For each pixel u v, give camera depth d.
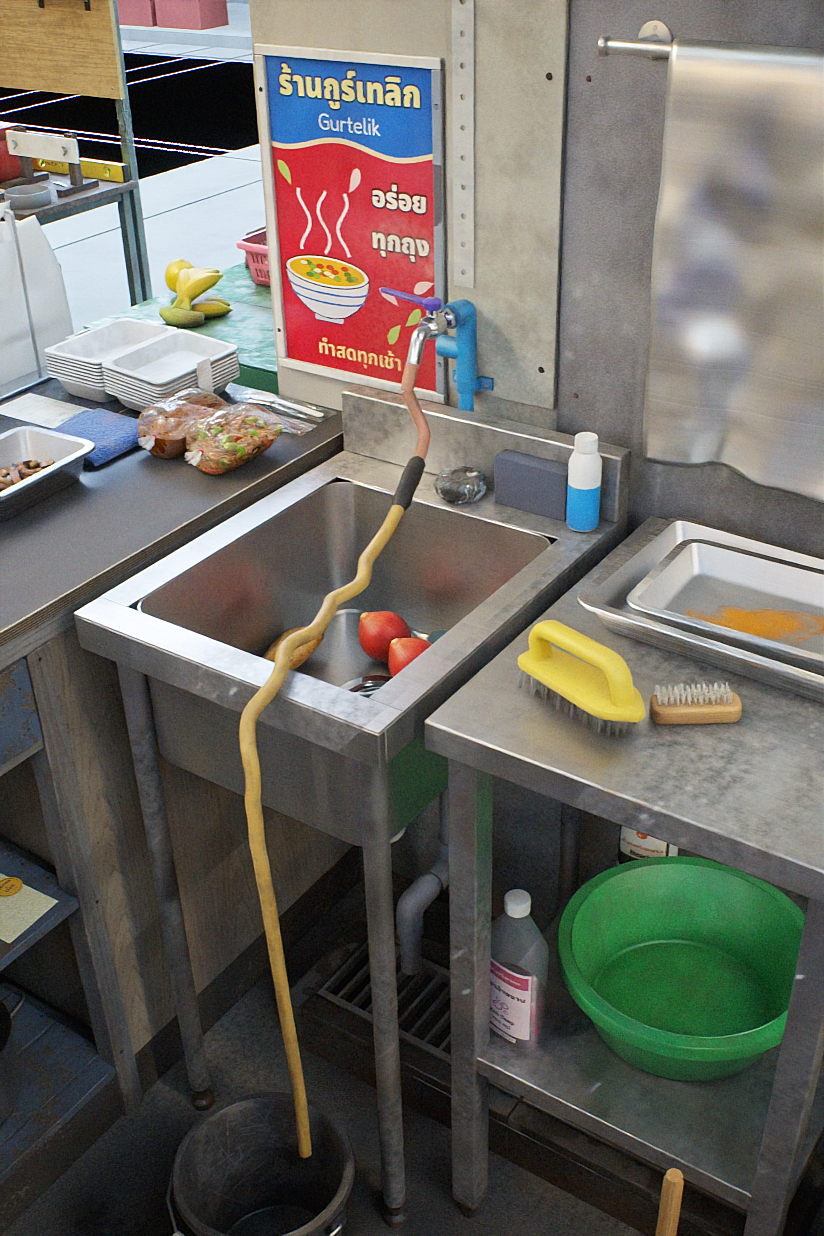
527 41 1.590
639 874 1.807
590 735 1.370
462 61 1.648
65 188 3.897
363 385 2.003
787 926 1.725
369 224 1.855
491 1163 1.960
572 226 1.678
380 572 1.921
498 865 2.329
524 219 1.704
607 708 1.349
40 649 1.602
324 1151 1.808
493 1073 1.680
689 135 1.449
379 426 1.895
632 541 1.728
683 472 1.751
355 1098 2.067
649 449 1.653
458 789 1.464
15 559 1.663
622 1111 1.609
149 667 1.538
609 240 1.658
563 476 1.713
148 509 1.773
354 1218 1.887
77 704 1.694
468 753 1.384
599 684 1.386
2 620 1.536
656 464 1.769
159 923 1.980
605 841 2.151
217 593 1.728
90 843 1.785
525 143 1.654
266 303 2.602
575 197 1.658
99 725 1.741
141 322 2.196
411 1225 1.875
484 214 1.734
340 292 1.940
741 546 1.638
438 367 1.893
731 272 1.504
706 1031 1.707
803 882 1.208
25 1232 1.876
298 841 2.254
